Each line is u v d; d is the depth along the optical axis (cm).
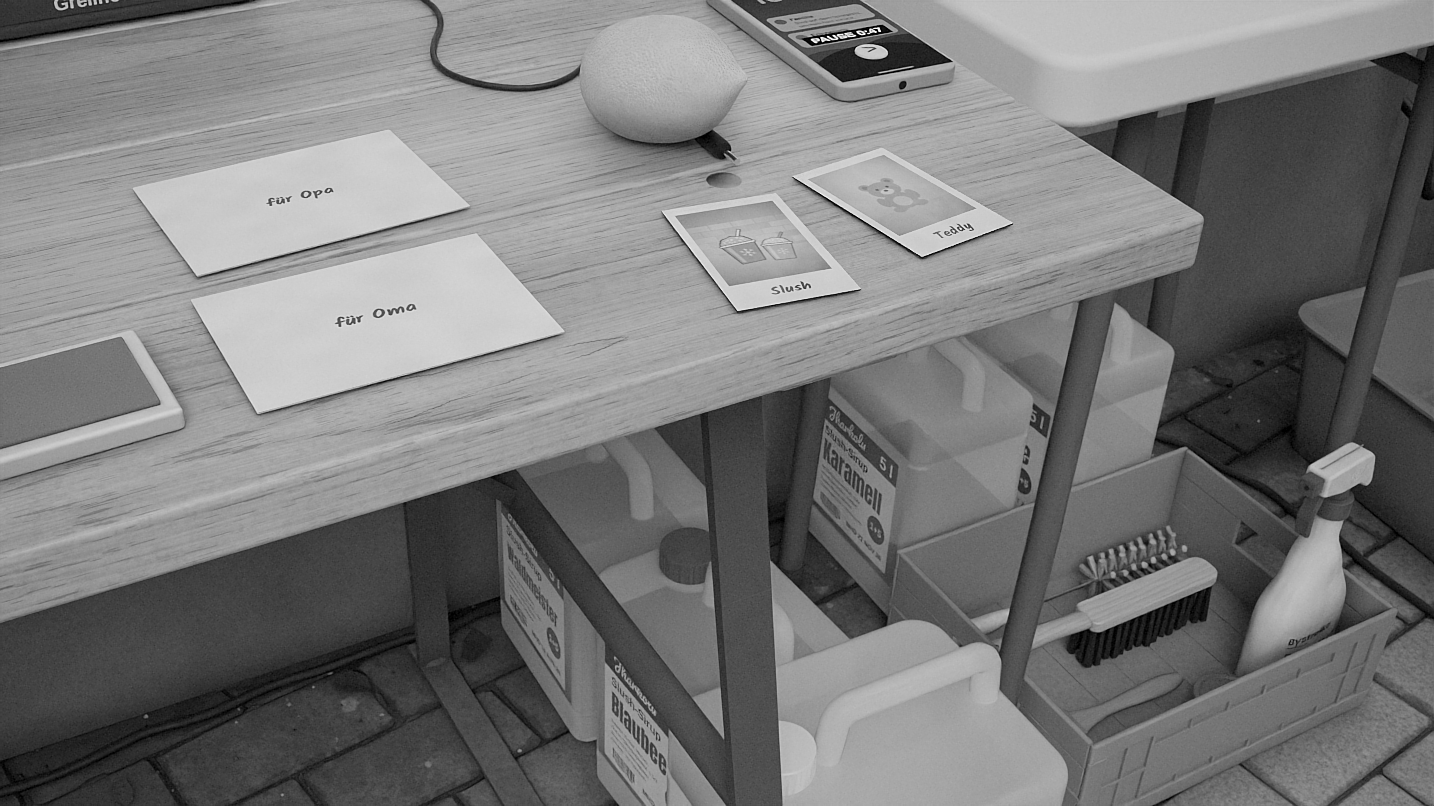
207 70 82.9
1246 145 187.9
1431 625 167.4
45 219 70.2
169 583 144.4
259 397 59.9
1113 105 95.9
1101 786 139.8
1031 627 135.0
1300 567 148.6
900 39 87.0
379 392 60.8
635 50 74.1
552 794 144.8
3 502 54.8
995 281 69.8
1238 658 156.2
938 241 71.3
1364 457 143.8
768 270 68.7
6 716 142.9
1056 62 94.0
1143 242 73.3
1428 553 175.3
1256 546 176.7
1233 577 168.5
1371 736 154.4
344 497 58.3
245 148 76.2
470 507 157.4
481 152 76.8
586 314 65.7
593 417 62.3
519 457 61.5
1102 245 72.2
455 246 69.2
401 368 61.8
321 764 146.7
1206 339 203.5
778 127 80.2
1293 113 189.2
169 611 145.9
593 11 91.0
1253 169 190.8
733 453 82.2
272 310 64.6
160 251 68.4
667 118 74.5
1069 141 80.3
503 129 78.8
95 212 70.8
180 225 69.7
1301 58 102.3
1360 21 103.4
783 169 76.6
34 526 53.9
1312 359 183.4
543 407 60.9
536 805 142.9
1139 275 74.4
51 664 142.5
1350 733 154.7
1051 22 97.7
